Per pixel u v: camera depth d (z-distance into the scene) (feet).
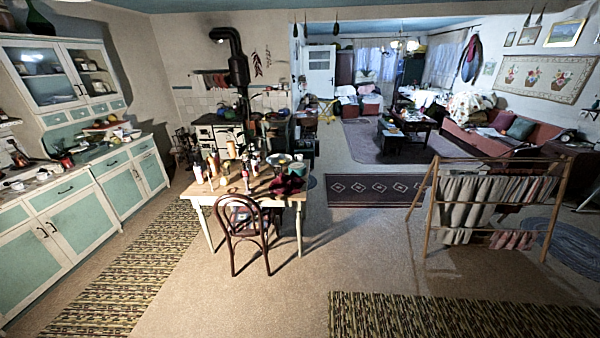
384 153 13.166
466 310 5.175
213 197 5.509
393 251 6.797
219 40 11.356
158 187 9.699
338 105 20.649
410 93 19.762
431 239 7.201
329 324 4.982
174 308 5.390
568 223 7.718
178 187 10.520
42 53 6.839
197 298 5.603
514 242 6.244
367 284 5.838
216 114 12.699
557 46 10.146
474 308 5.211
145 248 7.122
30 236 5.308
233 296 5.628
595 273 5.957
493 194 6.044
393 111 15.363
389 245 7.015
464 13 10.219
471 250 6.762
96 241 6.856
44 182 5.631
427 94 16.431
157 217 8.517
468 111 13.150
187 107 13.184
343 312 5.200
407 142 13.797
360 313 5.171
